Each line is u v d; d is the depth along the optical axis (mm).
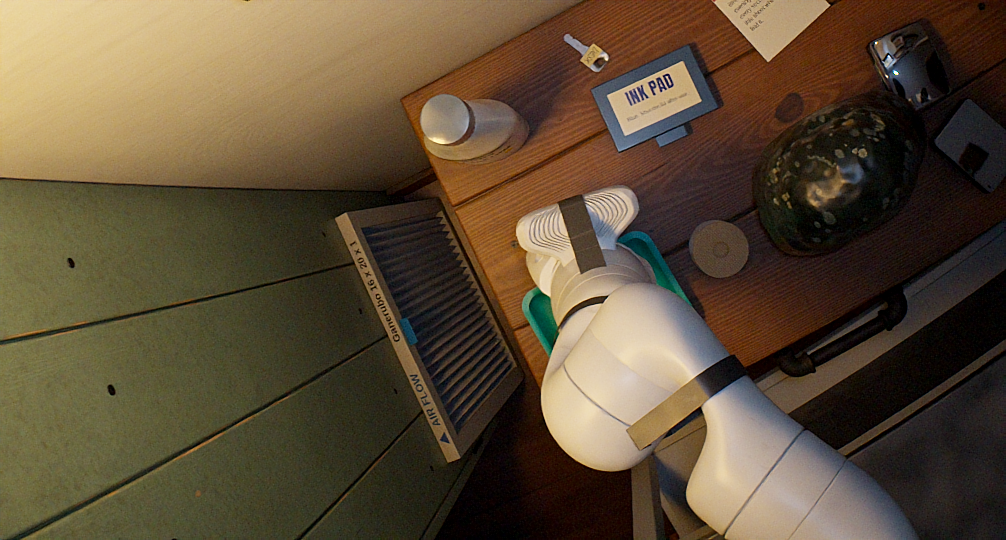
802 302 771
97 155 651
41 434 491
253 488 672
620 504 1475
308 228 1135
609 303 442
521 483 1536
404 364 1180
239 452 685
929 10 793
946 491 771
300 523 705
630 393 408
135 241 723
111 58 497
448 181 899
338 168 1170
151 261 730
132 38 485
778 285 781
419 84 918
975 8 779
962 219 741
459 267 1627
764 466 359
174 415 633
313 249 1111
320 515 745
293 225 1091
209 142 759
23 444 472
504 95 902
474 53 901
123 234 711
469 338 1471
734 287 793
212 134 739
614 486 1487
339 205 1312
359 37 673
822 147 605
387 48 736
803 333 763
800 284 775
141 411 598
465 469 1187
